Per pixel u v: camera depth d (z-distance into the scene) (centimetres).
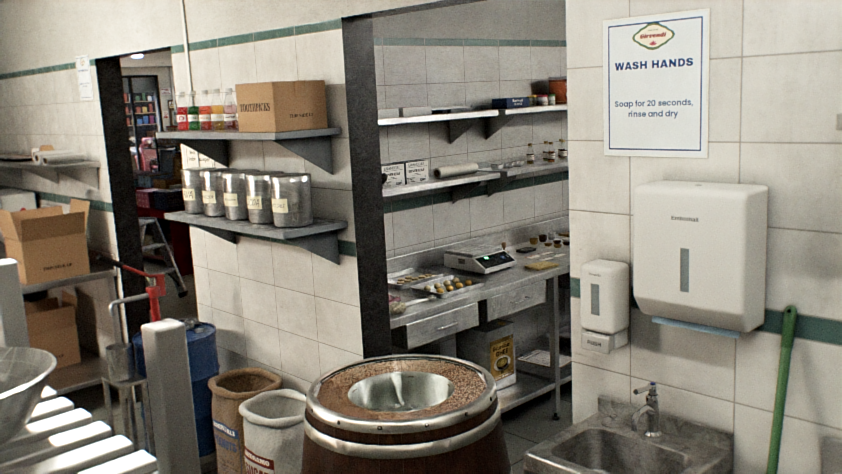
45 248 449.6
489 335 411.6
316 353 334.4
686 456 200.4
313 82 291.9
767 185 185.0
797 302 184.3
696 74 193.0
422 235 431.9
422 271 418.1
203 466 399.1
